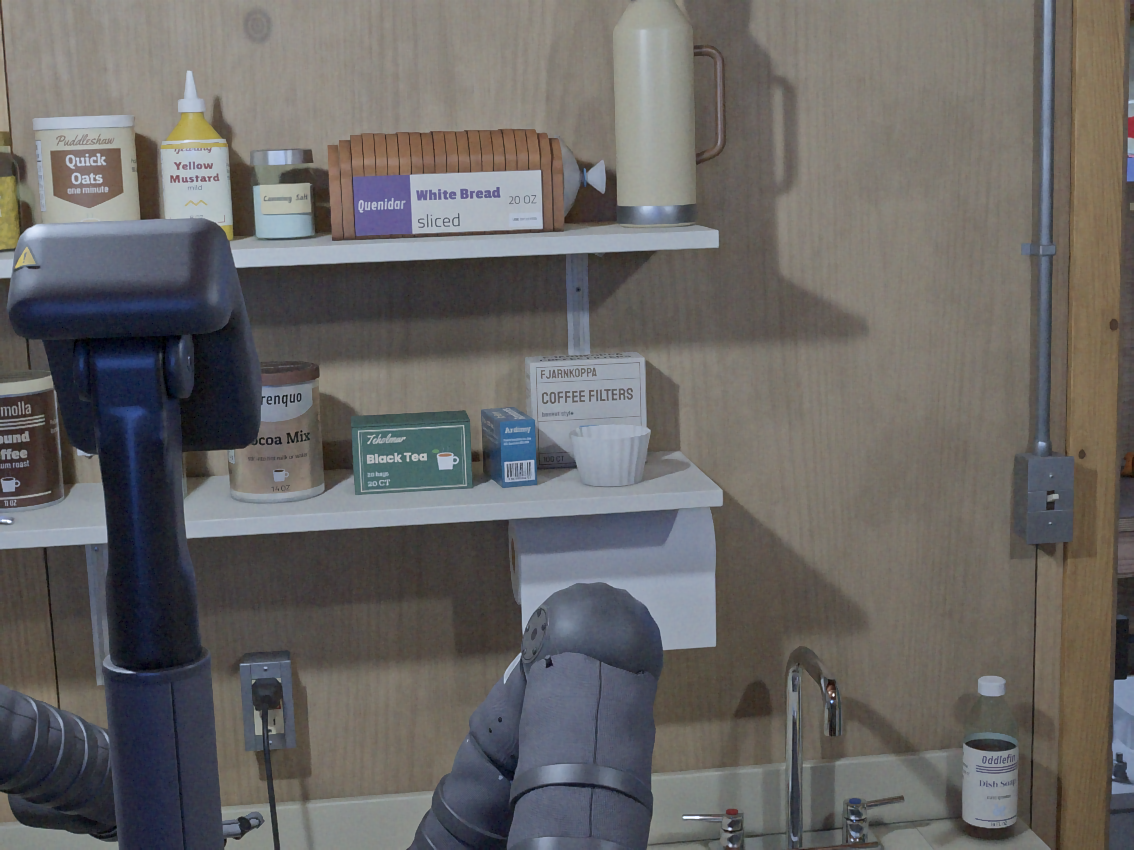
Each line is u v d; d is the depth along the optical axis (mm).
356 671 2115
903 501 2173
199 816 851
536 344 2076
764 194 2083
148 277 787
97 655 2067
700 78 2049
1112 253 2140
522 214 1870
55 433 1912
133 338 811
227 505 1885
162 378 811
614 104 2041
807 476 2151
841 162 2089
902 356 2141
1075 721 2241
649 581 2008
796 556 2166
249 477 1887
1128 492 4354
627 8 1895
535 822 1121
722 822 2127
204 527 1818
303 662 2104
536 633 1212
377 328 2047
